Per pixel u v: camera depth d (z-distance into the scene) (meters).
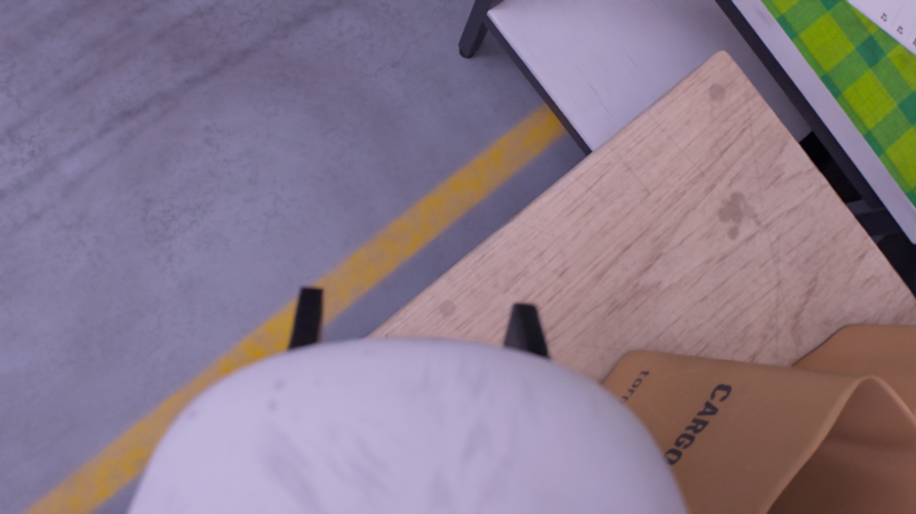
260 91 1.268
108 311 1.184
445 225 1.300
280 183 1.257
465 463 0.069
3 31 1.202
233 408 0.078
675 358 0.329
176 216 1.220
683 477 0.247
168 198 1.221
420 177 1.302
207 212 1.229
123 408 1.171
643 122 0.411
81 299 1.178
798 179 0.425
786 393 0.234
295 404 0.076
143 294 1.196
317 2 1.304
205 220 1.227
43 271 1.172
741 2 0.639
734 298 0.409
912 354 0.340
